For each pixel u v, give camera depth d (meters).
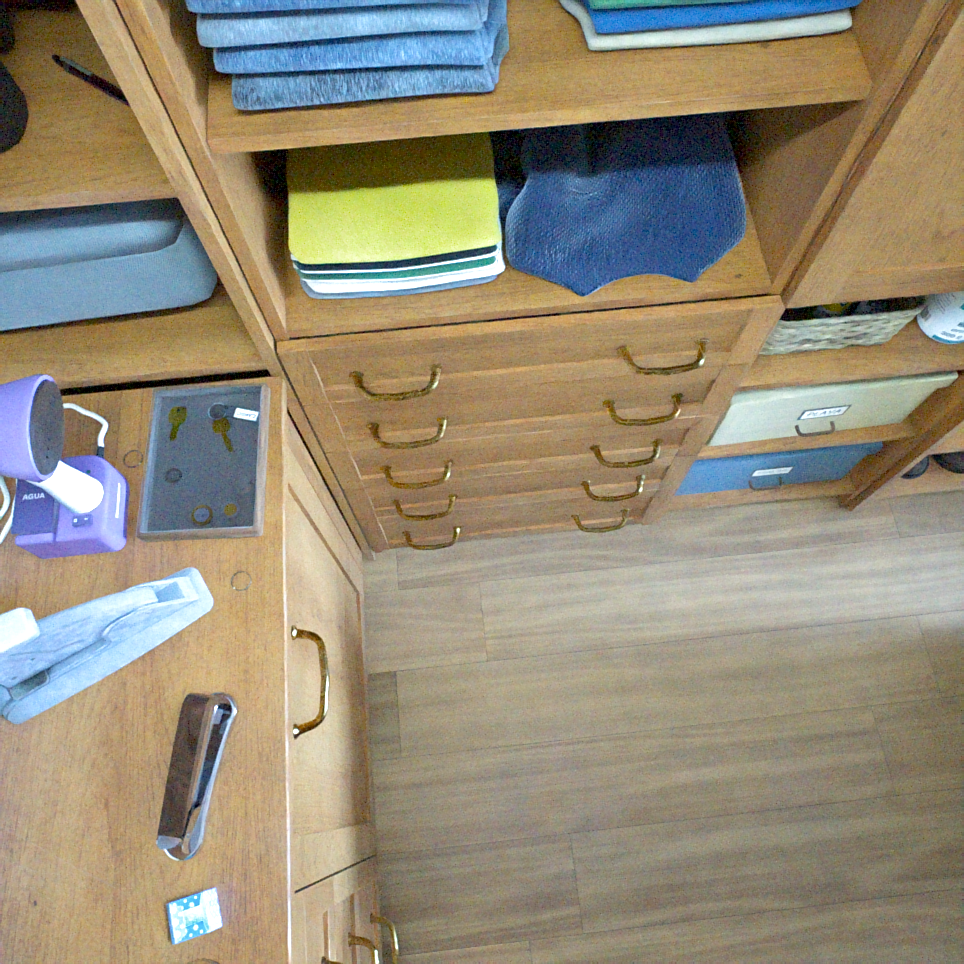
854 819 1.698
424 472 1.448
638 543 1.930
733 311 1.051
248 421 1.043
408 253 0.948
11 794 0.883
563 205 0.997
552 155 0.991
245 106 0.726
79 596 0.967
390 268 0.965
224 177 0.790
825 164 0.869
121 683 0.928
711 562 1.912
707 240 1.038
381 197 0.981
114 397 1.069
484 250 0.967
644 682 1.807
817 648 1.834
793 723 1.772
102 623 0.875
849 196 0.866
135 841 0.865
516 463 1.454
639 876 1.658
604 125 1.077
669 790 1.721
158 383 1.803
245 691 0.924
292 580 1.131
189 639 0.947
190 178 0.745
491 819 1.700
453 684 1.806
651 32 0.762
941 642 1.838
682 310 1.049
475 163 0.993
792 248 0.970
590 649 1.835
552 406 1.269
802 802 1.711
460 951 1.608
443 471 1.449
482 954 1.606
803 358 1.343
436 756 1.748
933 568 1.904
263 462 1.015
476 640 1.844
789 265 1.002
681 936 1.617
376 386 1.134
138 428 1.052
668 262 1.044
